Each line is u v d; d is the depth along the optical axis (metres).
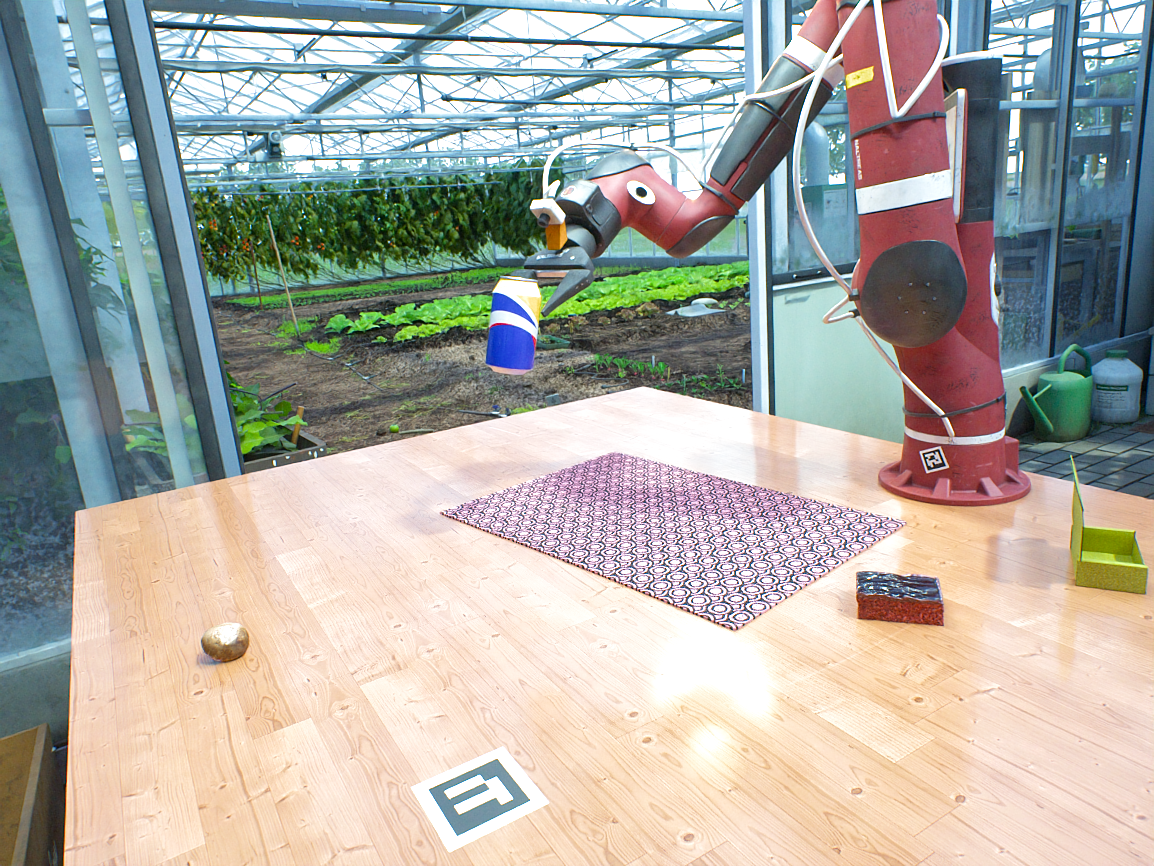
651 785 0.640
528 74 8.485
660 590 0.959
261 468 2.635
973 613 0.854
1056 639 0.794
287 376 7.267
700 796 0.624
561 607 0.945
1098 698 0.701
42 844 0.942
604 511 1.231
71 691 0.861
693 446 1.536
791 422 1.642
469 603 0.976
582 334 7.555
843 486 1.256
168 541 1.279
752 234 2.673
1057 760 0.631
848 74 0.942
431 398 5.751
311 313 12.362
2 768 1.122
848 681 0.754
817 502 1.191
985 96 1.058
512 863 0.575
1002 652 0.780
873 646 0.808
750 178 1.145
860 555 1.012
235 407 2.888
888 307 0.979
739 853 0.567
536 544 1.128
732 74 9.797
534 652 0.852
